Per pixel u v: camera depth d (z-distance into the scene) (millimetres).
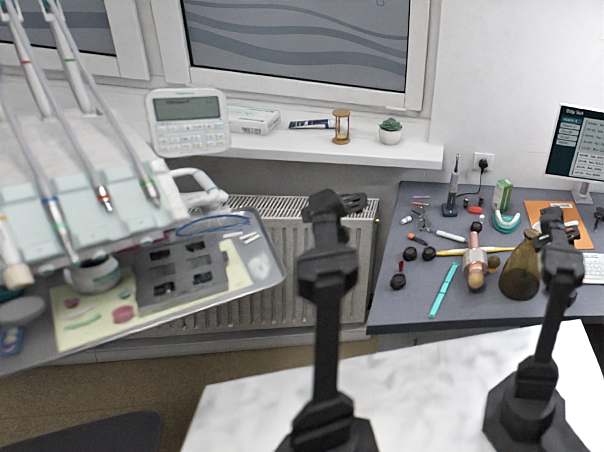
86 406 1703
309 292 869
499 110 1853
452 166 1933
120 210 1060
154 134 1224
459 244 1649
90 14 1631
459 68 1732
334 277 886
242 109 1691
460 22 1652
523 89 1831
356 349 2039
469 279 1450
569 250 1070
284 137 1678
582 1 1712
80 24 1639
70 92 1652
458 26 1657
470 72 1749
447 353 1252
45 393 1715
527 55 1766
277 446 1001
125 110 1627
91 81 1212
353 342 2063
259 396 1083
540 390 1097
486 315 1409
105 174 1070
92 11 1629
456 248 1629
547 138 1970
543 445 1059
